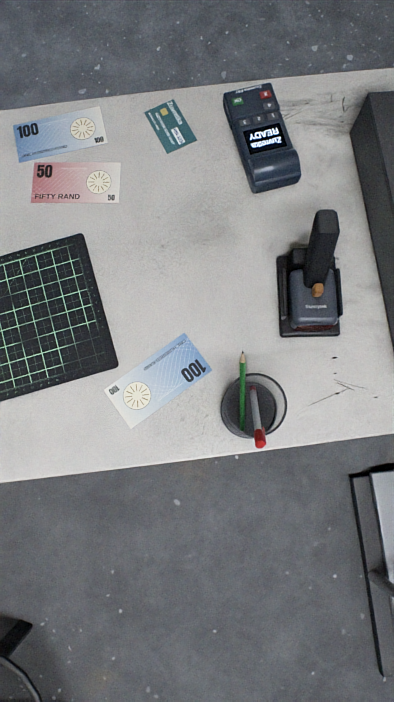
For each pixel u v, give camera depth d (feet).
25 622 5.150
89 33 6.385
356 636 5.148
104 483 5.426
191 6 6.449
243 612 5.196
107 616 5.193
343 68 6.282
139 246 2.696
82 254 2.680
